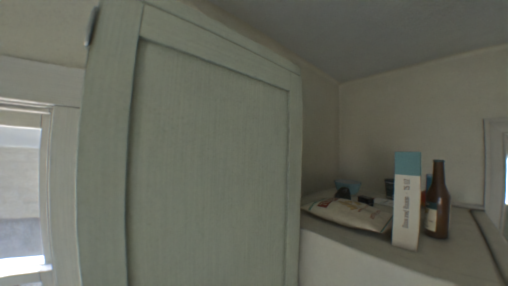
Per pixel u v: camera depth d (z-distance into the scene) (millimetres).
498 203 672
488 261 282
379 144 1165
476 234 406
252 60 379
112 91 214
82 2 392
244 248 358
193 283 282
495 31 606
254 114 388
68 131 369
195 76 299
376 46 864
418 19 642
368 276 366
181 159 280
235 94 355
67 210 360
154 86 255
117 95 217
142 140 243
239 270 347
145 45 247
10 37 293
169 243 261
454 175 842
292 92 471
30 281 320
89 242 189
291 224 453
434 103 933
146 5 240
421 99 985
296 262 465
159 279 247
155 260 246
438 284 266
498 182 682
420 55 901
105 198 205
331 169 1284
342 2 608
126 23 223
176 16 274
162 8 258
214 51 317
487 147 726
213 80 323
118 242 210
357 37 805
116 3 213
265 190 404
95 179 199
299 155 484
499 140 691
